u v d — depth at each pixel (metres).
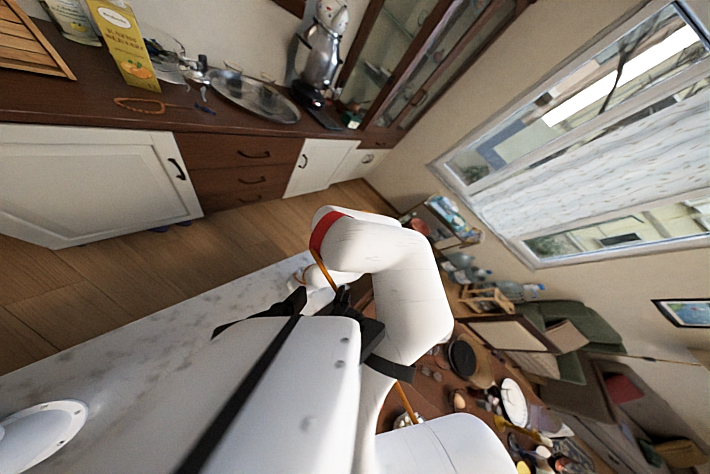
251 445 0.057
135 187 0.653
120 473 0.051
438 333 0.155
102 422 0.367
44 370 0.362
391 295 0.178
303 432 0.061
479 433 0.145
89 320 0.733
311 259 0.810
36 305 0.687
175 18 0.600
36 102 0.379
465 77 1.327
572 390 1.905
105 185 0.589
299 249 1.402
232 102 0.683
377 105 1.112
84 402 0.368
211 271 1.032
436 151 1.731
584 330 1.811
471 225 2.003
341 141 1.133
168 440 0.058
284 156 0.958
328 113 1.114
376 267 0.188
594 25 0.960
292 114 0.881
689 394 1.892
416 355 0.143
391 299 0.177
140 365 0.426
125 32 0.423
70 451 0.337
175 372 0.087
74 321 0.713
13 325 0.643
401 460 0.126
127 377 0.409
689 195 1.138
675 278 1.401
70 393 0.365
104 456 0.056
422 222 2.056
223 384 0.078
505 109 1.340
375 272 0.201
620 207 1.341
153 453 0.055
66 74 0.423
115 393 0.391
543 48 1.083
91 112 0.424
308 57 0.792
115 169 0.562
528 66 1.152
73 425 0.346
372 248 0.173
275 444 0.058
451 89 1.407
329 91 1.209
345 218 0.197
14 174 0.445
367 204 2.207
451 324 0.169
